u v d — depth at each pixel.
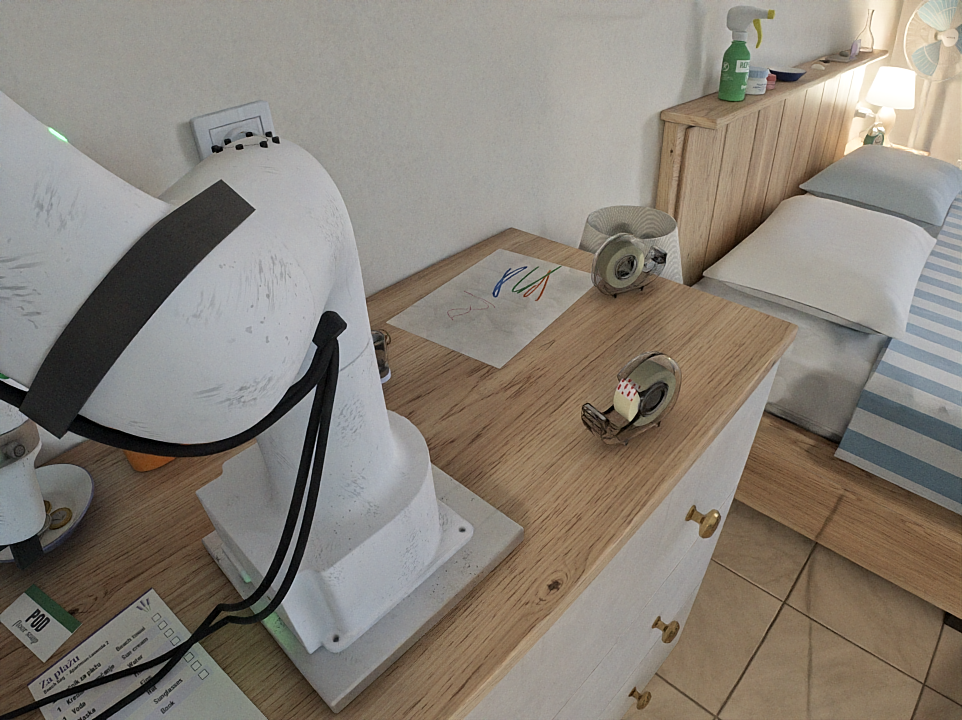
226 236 0.164
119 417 0.161
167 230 0.145
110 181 0.140
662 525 0.523
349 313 0.280
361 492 0.331
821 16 1.579
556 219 0.972
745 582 1.253
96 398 0.154
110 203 0.137
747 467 1.328
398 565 0.349
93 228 0.134
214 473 0.486
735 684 1.067
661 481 0.450
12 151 0.122
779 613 1.181
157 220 0.146
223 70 0.497
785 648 1.113
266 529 0.324
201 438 0.176
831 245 1.241
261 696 0.326
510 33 0.730
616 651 0.624
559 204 0.961
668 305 0.668
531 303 0.689
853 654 1.080
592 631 0.496
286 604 0.300
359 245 0.694
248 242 0.174
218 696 0.325
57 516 0.437
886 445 1.044
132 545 0.424
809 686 1.040
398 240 0.736
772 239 1.284
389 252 0.733
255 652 0.350
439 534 0.397
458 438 0.506
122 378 0.149
